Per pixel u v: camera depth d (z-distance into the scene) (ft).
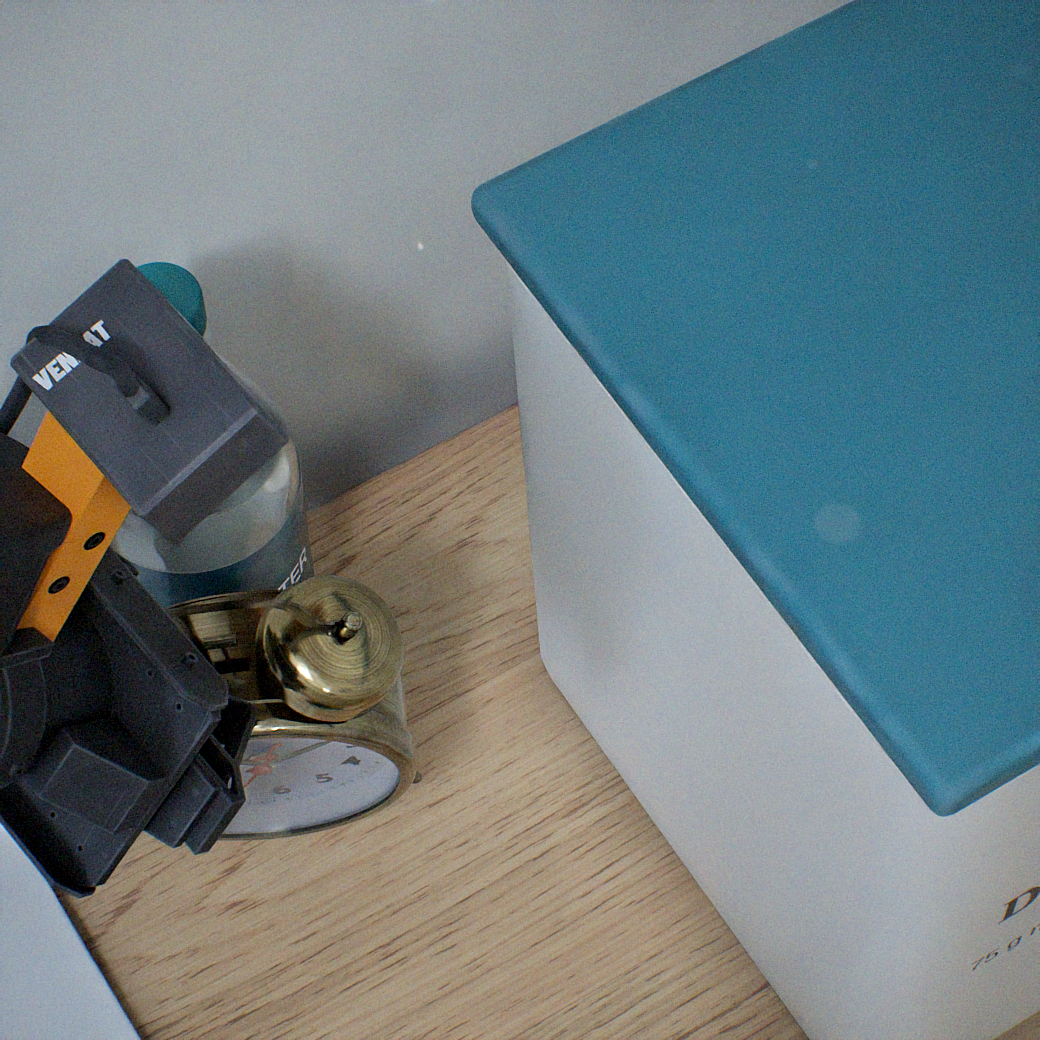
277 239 3.847
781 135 3.356
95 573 3.123
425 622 4.151
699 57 4.068
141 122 3.524
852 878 3.317
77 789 3.092
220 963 3.886
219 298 3.873
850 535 3.082
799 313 3.228
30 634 2.980
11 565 2.824
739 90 3.390
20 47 3.314
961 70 3.404
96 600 3.144
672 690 3.585
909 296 3.240
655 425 3.160
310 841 3.977
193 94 3.538
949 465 3.126
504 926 3.912
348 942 3.901
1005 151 3.343
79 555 2.942
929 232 3.285
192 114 3.565
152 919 3.919
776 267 3.261
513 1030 3.837
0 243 3.548
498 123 3.924
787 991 3.790
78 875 3.192
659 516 3.296
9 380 3.757
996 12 3.449
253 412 2.820
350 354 4.141
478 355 4.328
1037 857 3.269
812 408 3.164
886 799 3.092
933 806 2.953
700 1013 3.848
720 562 3.185
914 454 3.134
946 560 3.066
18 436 3.857
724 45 4.079
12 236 3.550
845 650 3.012
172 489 2.819
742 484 3.115
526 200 3.310
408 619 4.154
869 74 3.402
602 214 3.299
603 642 3.755
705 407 3.165
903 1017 3.552
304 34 3.568
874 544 3.076
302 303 3.985
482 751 4.046
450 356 4.288
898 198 3.309
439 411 4.385
